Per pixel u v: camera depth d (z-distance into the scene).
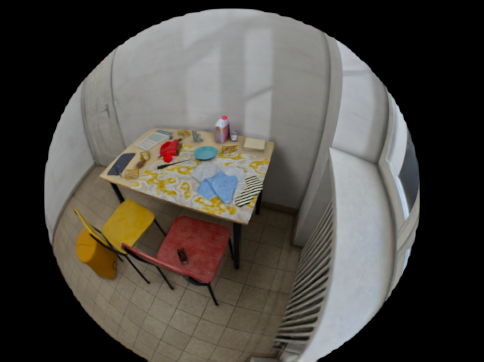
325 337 0.237
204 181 0.934
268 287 1.247
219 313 1.104
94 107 1.536
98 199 1.913
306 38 0.575
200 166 1.021
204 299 1.186
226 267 1.383
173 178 0.986
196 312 1.102
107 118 1.628
